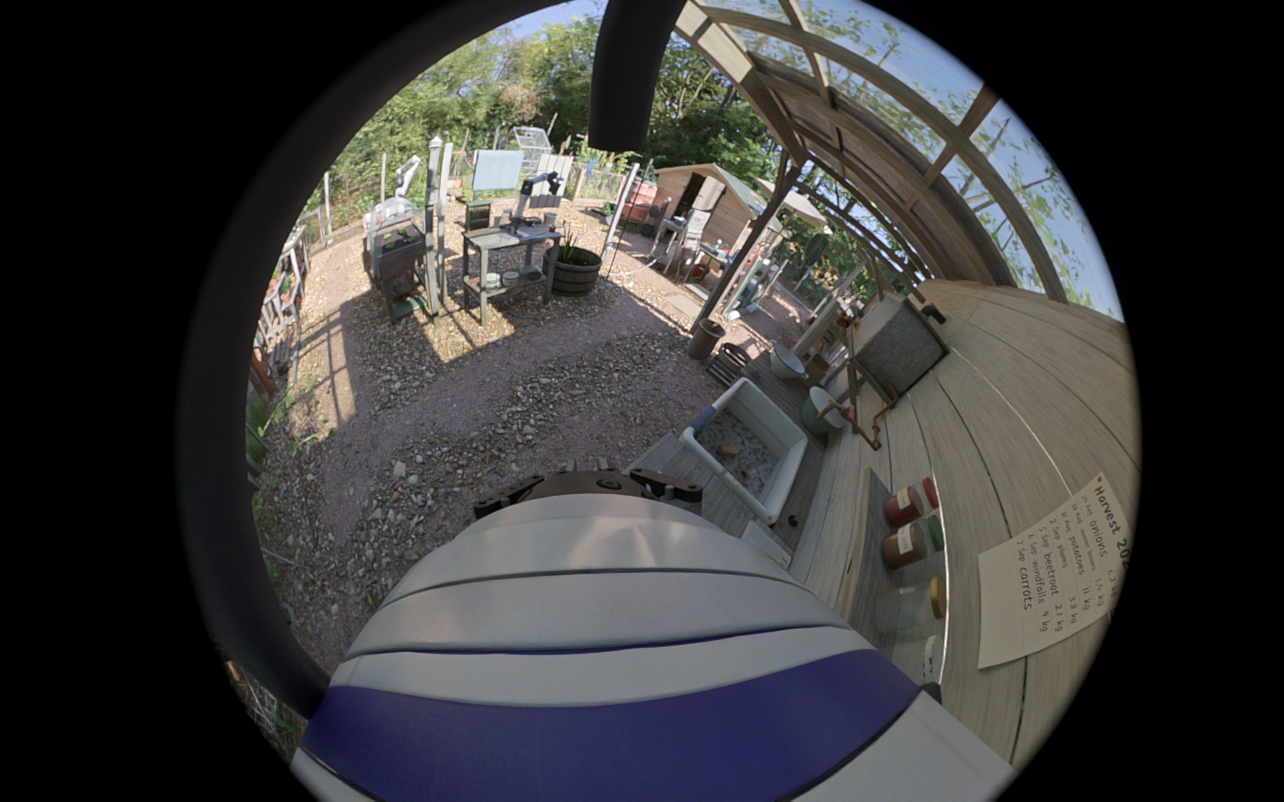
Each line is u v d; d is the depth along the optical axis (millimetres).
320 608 533
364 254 1847
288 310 844
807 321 5755
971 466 349
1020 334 247
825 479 1081
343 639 543
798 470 1110
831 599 536
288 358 814
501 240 1525
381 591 825
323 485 848
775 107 658
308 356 1029
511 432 1641
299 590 474
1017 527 165
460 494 1310
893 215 1079
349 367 1251
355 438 1095
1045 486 124
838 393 1794
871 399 1160
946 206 434
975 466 336
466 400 1604
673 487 155
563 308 2503
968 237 440
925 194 457
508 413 1707
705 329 2522
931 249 845
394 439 1246
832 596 542
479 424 1563
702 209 3981
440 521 1175
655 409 2209
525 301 2387
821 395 1248
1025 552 127
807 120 743
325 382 1085
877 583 338
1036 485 147
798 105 629
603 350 2371
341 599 655
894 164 462
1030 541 124
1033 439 178
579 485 83
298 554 561
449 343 1784
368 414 1213
